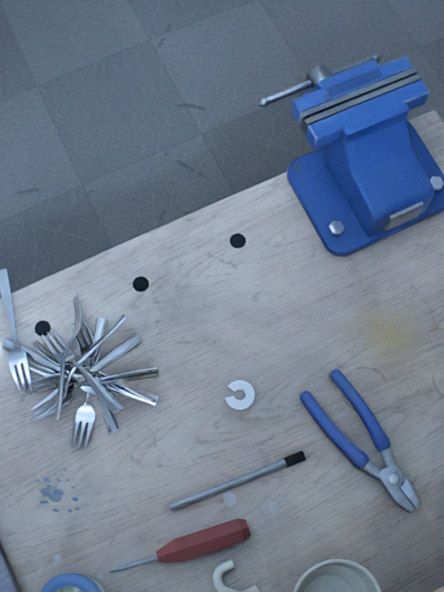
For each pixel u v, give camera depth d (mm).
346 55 2050
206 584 847
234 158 1964
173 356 921
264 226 966
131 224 1915
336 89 878
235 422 899
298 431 895
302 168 972
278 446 891
